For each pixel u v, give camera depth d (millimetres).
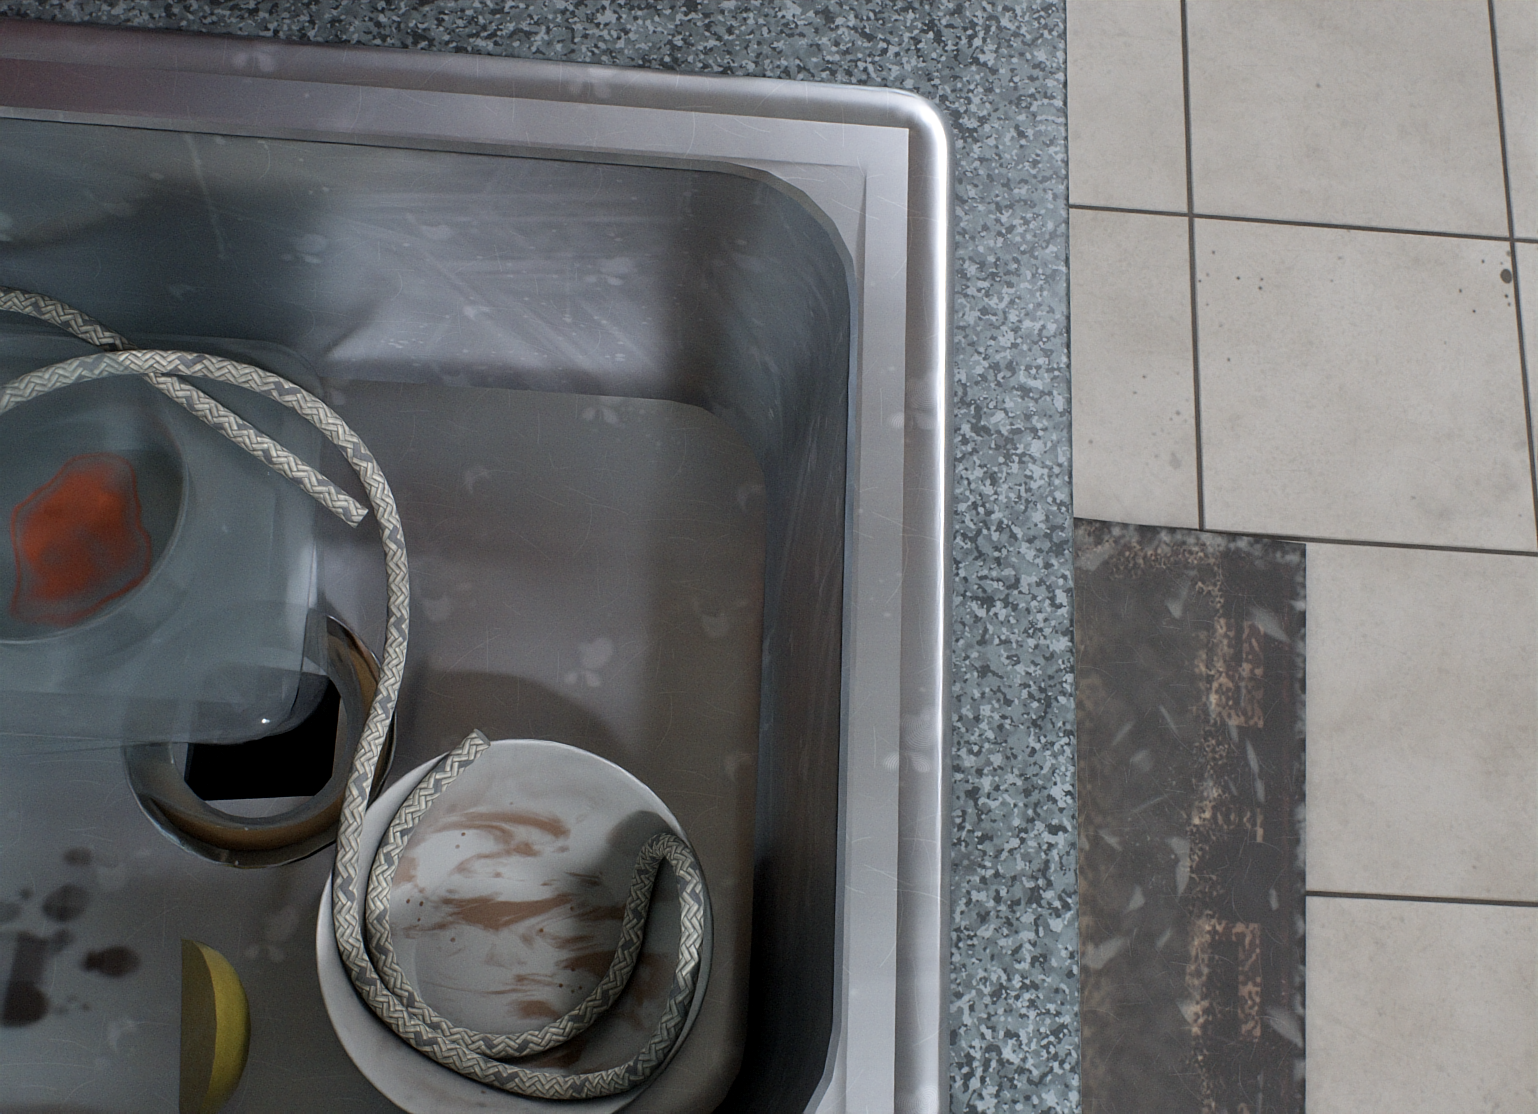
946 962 612
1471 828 1612
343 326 809
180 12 693
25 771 785
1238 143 1793
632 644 824
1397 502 1696
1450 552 1686
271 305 794
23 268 772
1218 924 1558
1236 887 1569
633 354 824
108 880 775
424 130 685
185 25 692
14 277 779
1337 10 1848
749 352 803
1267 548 1661
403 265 761
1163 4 1832
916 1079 599
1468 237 1786
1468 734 1637
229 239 747
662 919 769
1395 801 1613
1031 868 626
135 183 712
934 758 630
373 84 689
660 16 710
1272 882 1573
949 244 689
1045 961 618
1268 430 1707
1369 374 1732
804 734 709
